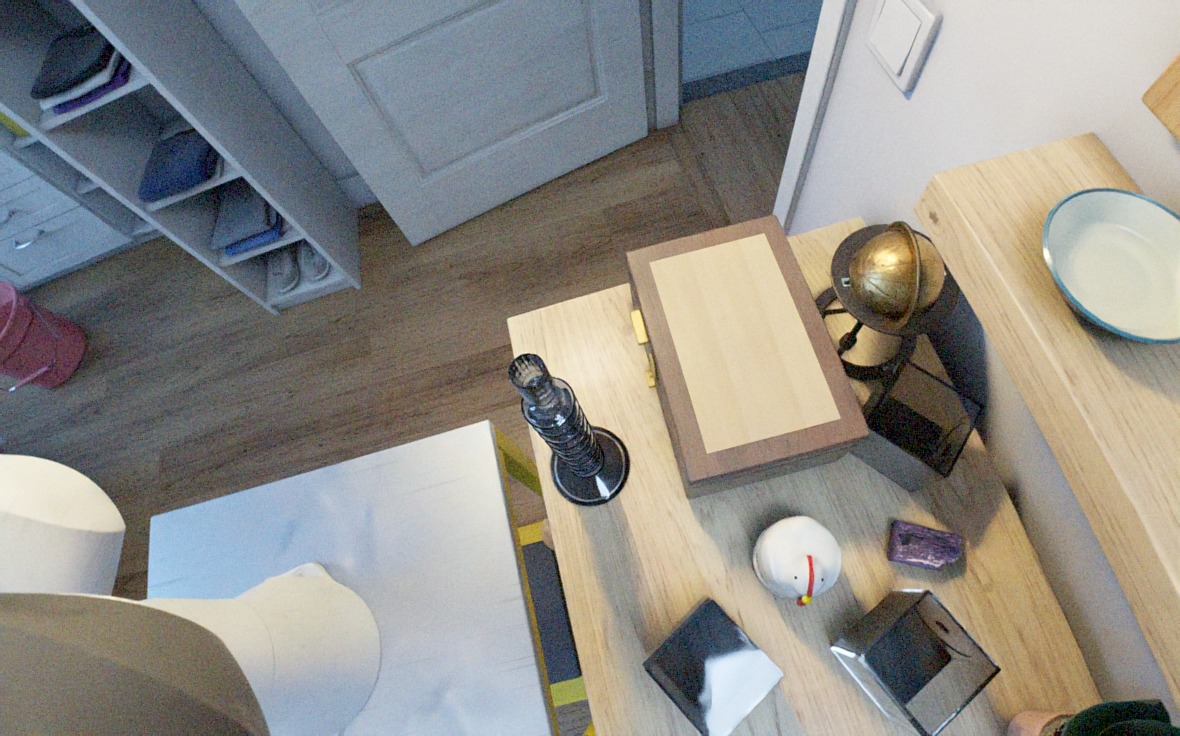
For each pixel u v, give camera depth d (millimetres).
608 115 1656
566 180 1801
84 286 2003
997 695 416
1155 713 314
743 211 1651
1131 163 297
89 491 256
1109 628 404
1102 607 408
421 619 519
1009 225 300
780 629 465
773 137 1746
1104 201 277
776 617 469
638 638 480
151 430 1679
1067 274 275
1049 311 277
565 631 1046
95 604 115
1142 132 284
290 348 1713
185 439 1645
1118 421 249
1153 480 236
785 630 464
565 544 522
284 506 586
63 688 94
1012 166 315
